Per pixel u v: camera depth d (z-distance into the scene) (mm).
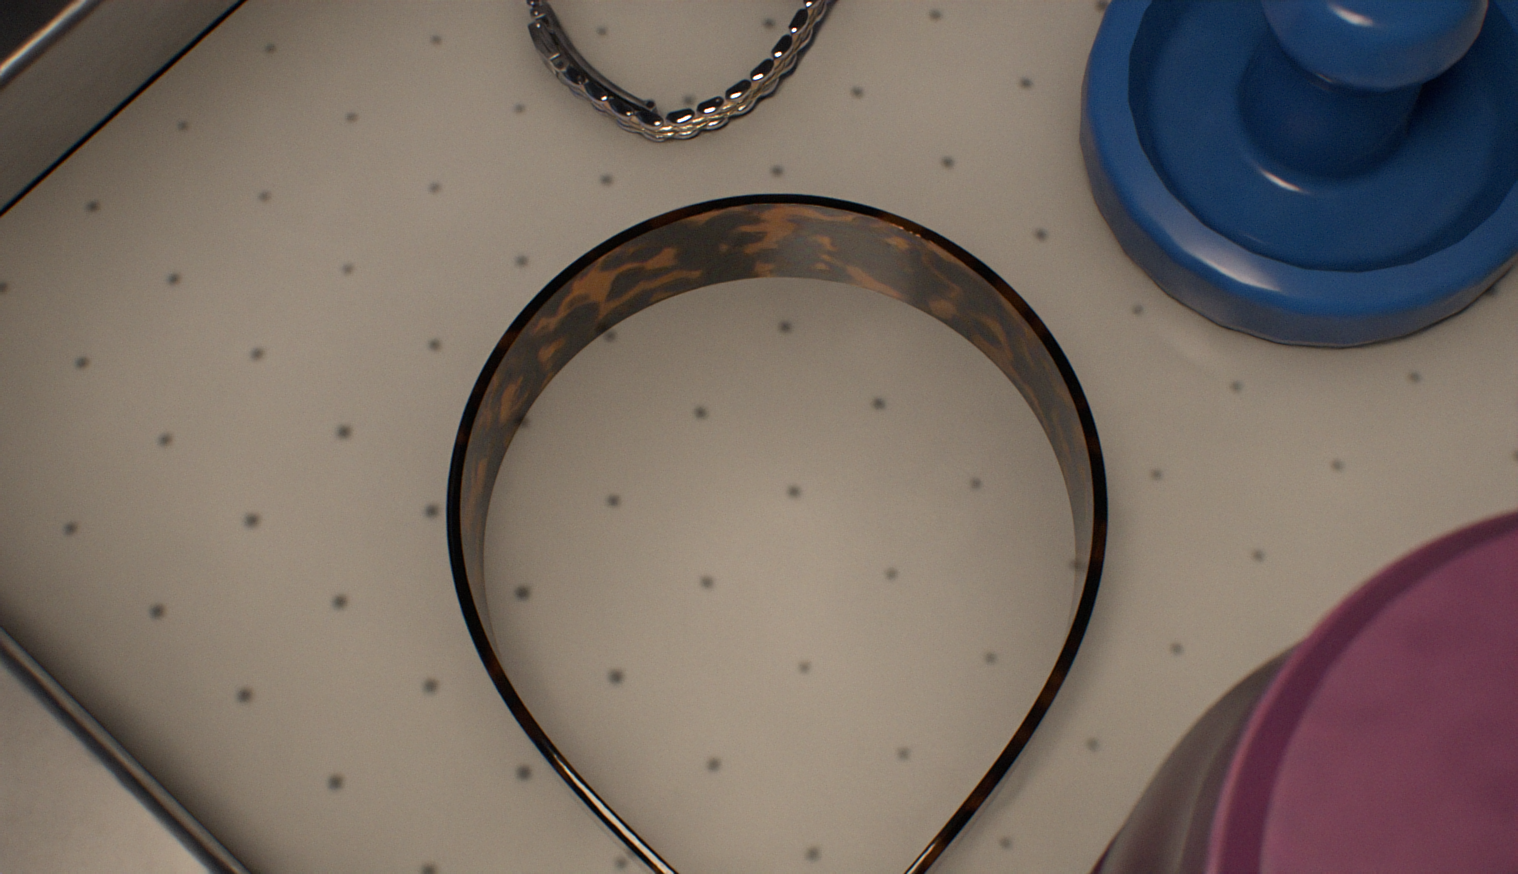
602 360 453
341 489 445
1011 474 443
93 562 440
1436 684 173
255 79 479
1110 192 447
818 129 471
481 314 458
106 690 431
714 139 471
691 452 446
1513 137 447
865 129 471
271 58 480
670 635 432
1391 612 176
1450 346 450
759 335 455
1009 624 432
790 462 445
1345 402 447
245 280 462
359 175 470
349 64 479
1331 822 170
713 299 458
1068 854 416
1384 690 173
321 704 429
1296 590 433
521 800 422
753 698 428
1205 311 448
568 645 432
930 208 464
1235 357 451
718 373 452
